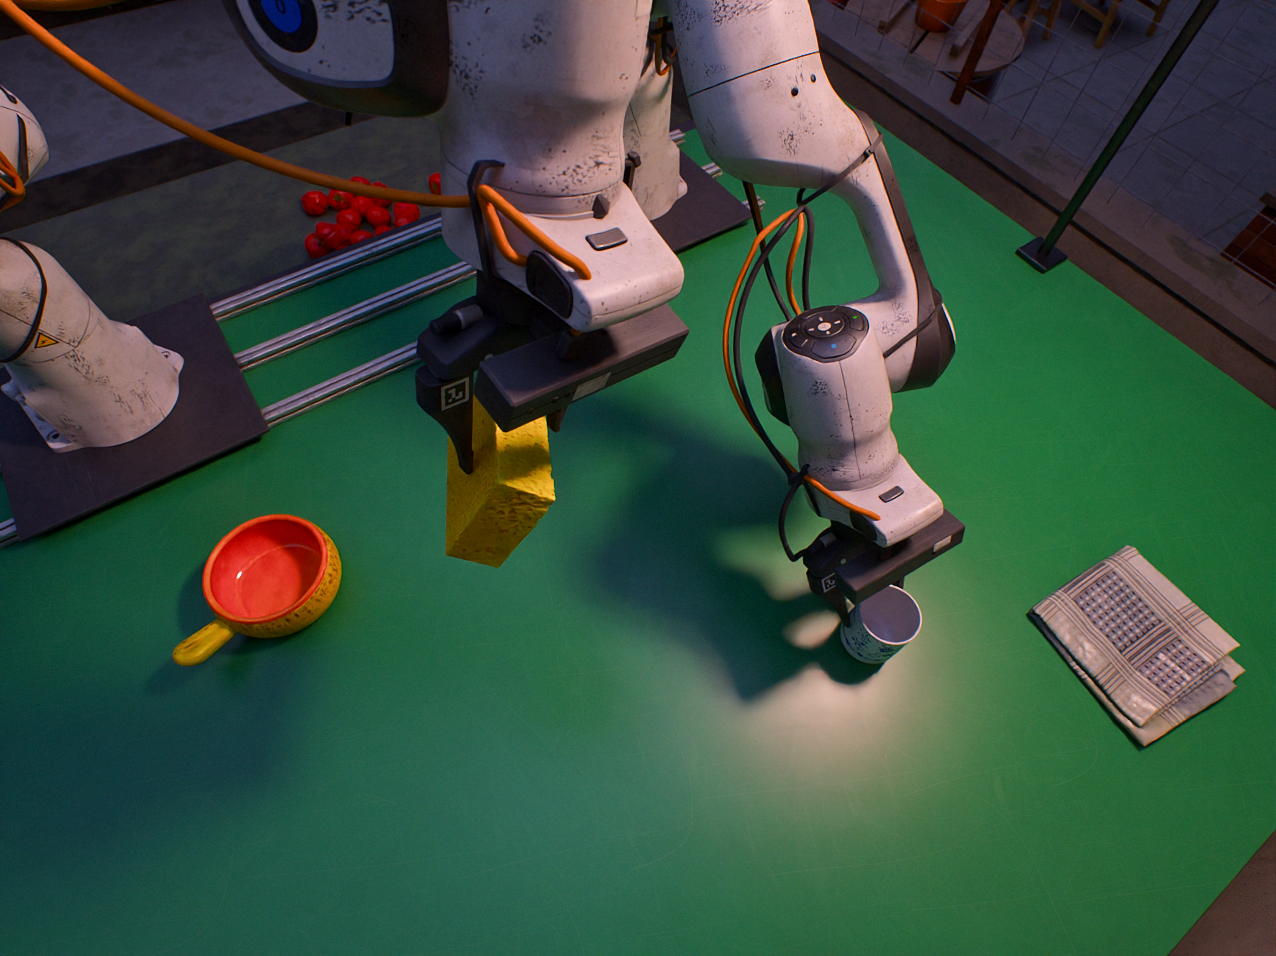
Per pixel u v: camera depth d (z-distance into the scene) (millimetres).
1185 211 2582
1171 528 879
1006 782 714
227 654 756
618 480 889
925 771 717
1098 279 1694
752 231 1148
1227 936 802
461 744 717
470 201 303
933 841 683
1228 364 1535
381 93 279
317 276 1042
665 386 971
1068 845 685
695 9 514
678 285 339
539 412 354
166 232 2333
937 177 1245
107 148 2560
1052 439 947
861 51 1976
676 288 339
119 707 723
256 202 2427
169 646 759
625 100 300
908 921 647
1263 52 3238
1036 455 932
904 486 594
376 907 639
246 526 773
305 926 629
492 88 276
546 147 295
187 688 736
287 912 634
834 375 542
